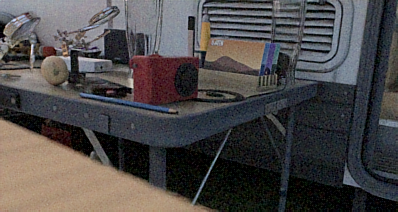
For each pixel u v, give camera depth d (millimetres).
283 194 984
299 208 1665
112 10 667
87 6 1359
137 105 446
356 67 935
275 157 1089
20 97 519
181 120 410
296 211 1641
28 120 1152
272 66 733
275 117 984
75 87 539
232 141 1138
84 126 462
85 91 504
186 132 421
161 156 462
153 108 436
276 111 667
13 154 158
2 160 150
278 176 2067
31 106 510
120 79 696
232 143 1142
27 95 509
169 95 478
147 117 408
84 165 151
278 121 980
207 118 457
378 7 879
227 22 1091
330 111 970
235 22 1080
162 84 462
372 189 963
